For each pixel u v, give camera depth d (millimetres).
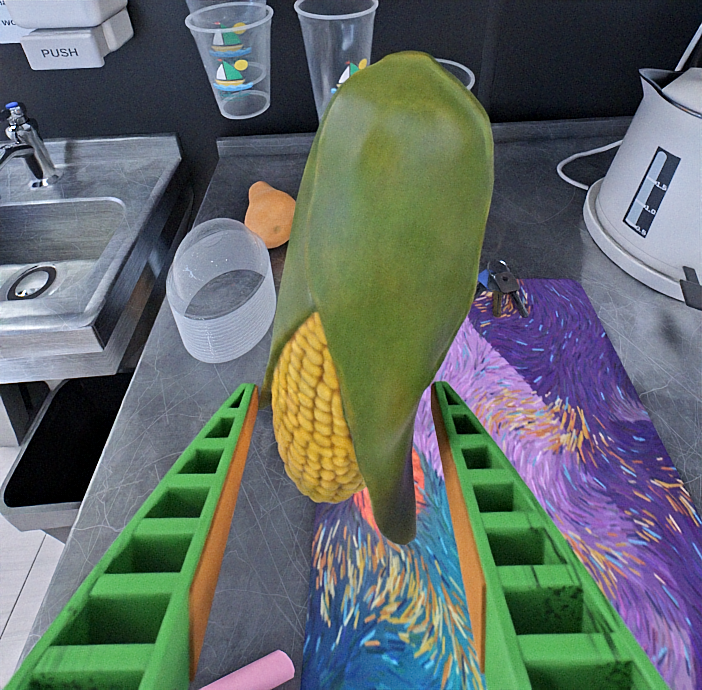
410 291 98
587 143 671
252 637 245
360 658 236
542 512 91
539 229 515
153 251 581
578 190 575
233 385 366
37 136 610
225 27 406
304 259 102
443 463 113
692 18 641
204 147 696
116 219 618
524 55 653
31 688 67
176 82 639
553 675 68
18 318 443
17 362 455
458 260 104
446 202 100
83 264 638
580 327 401
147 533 88
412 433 122
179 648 74
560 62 663
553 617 79
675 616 246
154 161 681
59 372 468
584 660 68
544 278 453
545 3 616
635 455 313
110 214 616
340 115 111
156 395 361
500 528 89
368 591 258
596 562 266
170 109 659
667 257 428
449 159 101
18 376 467
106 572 81
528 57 655
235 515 292
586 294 435
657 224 428
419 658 235
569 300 426
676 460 312
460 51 643
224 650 241
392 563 268
